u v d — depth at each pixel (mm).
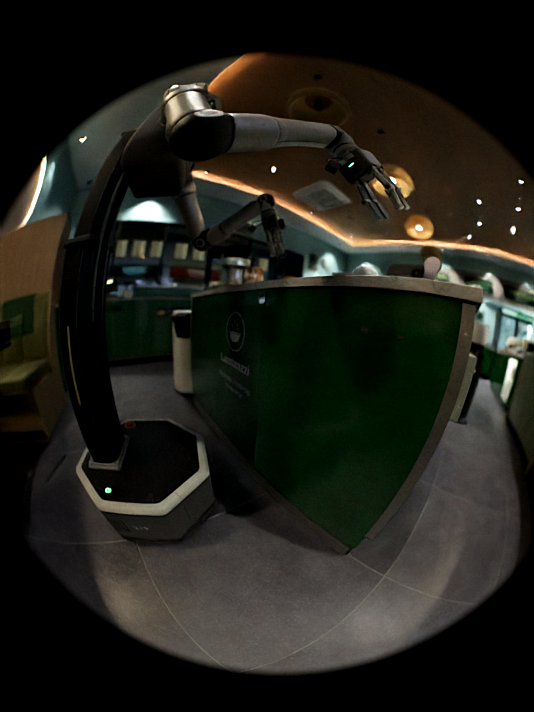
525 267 1706
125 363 2030
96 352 370
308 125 155
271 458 657
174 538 367
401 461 312
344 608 209
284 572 367
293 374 530
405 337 300
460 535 338
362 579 312
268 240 614
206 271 3861
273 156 1963
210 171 2281
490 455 773
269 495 709
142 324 2037
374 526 345
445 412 248
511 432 952
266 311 593
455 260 3796
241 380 755
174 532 361
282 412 582
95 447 362
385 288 309
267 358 611
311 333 467
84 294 285
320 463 480
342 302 392
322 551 450
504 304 2790
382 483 342
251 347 676
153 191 348
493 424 1184
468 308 204
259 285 595
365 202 287
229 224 627
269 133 141
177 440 618
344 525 419
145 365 2106
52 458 435
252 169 2345
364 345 366
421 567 282
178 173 295
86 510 335
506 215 963
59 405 773
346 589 284
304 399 507
